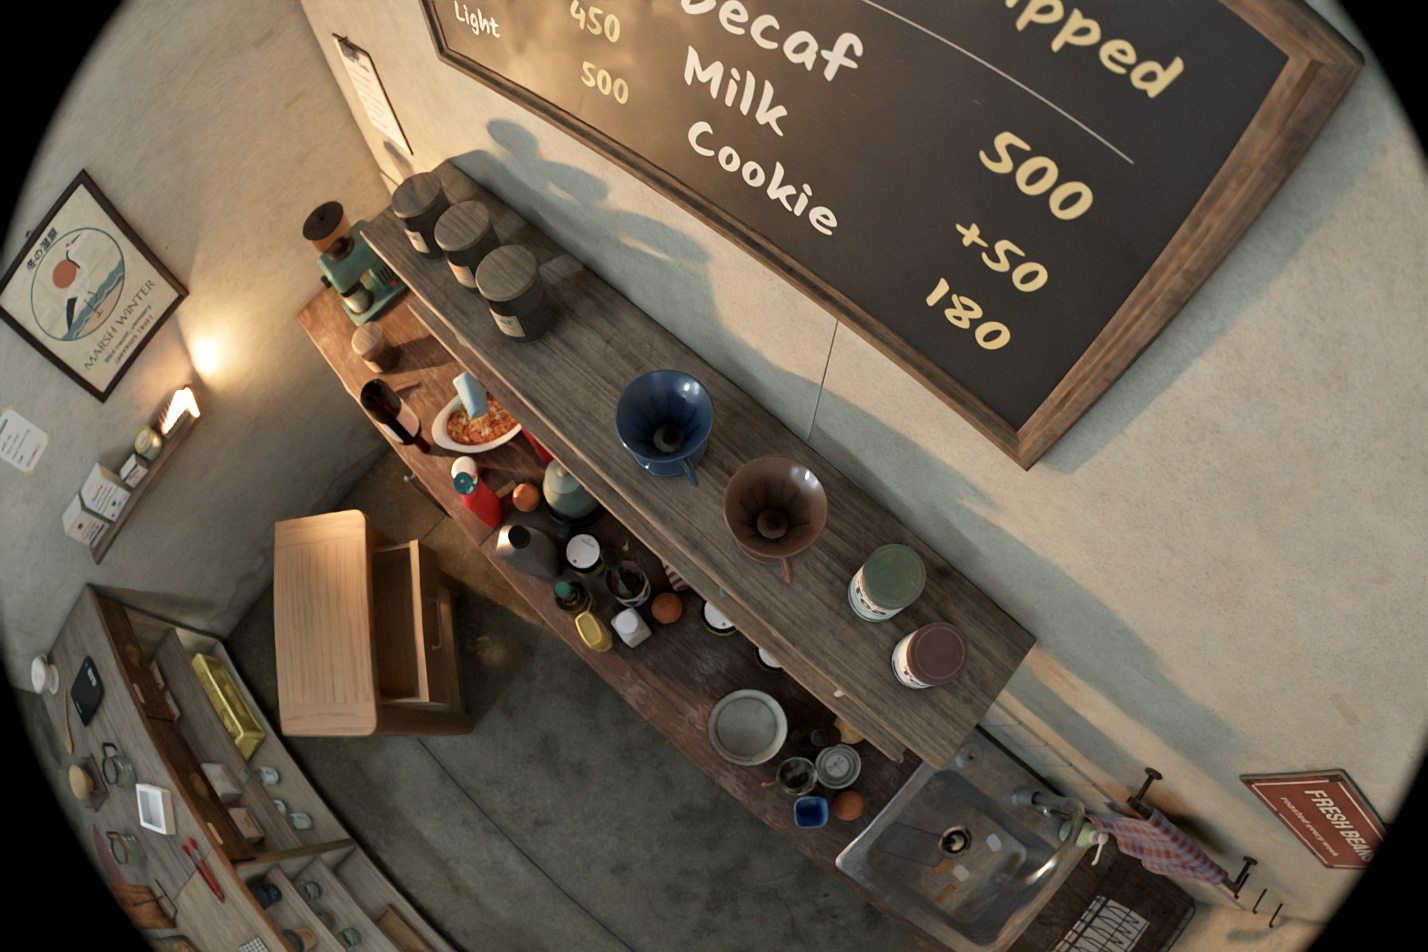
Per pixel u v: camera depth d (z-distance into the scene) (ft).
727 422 3.191
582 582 4.900
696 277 2.718
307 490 7.493
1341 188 0.669
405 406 4.647
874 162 1.504
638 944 6.302
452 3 2.207
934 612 2.872
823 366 2.516
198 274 4.449
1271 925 2.473
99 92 2.512
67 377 3.576
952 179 1.367
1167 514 1.608
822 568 2.948
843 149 1.543
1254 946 2.692
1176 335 1.210
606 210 2.834
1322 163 0.674
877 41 1.203
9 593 3.554
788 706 4.585
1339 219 0.709
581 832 6.806
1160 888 3.878
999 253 1.430
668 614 4.657
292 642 5.040
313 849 5.475
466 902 6.402
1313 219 0.758
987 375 1.792
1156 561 1.780
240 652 7.385
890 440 2.553
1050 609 2.534
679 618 4.811
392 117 3.988
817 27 1.278
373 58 3.420
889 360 2.162
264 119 4.091
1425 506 0.812
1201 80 0.751
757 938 6.344
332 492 7.953
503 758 7.095
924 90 1.226
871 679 2.774
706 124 1.841
